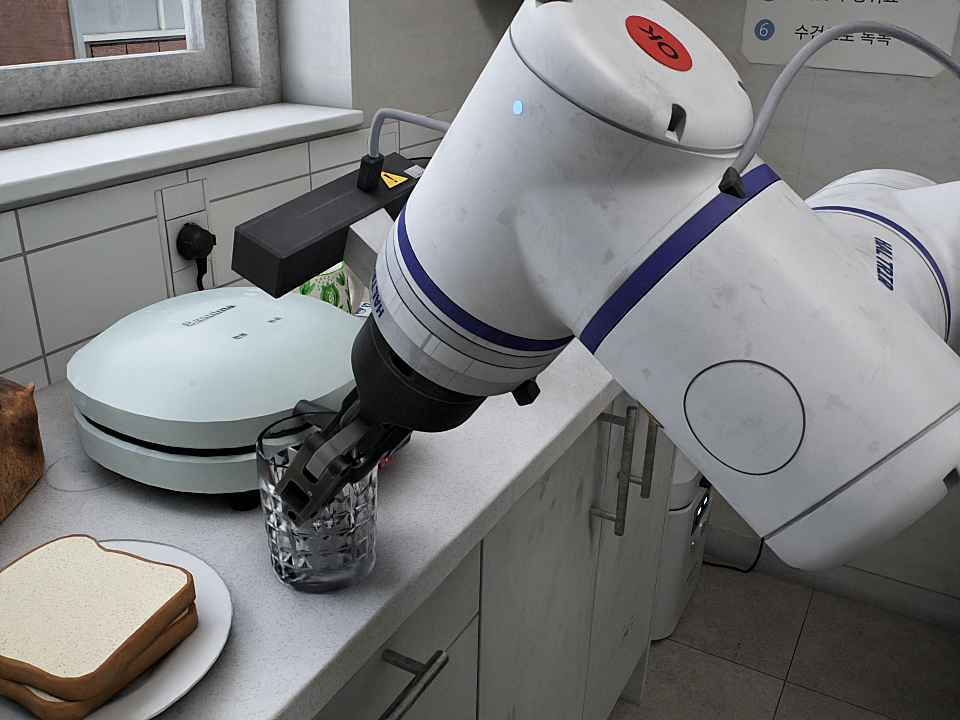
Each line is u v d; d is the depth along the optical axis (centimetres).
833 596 189.9
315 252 40.6
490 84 32.0
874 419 28.2
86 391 62.6
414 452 71.9
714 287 29.4
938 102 148.4
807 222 30.7
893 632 179.4
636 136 28.9
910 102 150.5
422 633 69.4
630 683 158.8
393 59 119.6
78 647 44.7
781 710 159.5
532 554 88.6
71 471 67.7
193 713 46.0
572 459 93.3
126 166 82.3
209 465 60.6
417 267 36.5
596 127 29.1
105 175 80.4
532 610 92.5
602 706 132.5
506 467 70.1
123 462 62.7
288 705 46.9
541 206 31.4
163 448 61.6
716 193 29.9
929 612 181.1
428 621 69.9
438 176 35.0
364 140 116.9
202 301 73.2
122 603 47.9
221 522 62.1
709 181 30.1
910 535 178.2
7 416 61.0
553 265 32.2
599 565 112.6
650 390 32.0
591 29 29.4
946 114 148.5
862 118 155.2
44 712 42.9
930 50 37.1
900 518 28.2
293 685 48.1
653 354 30.9
